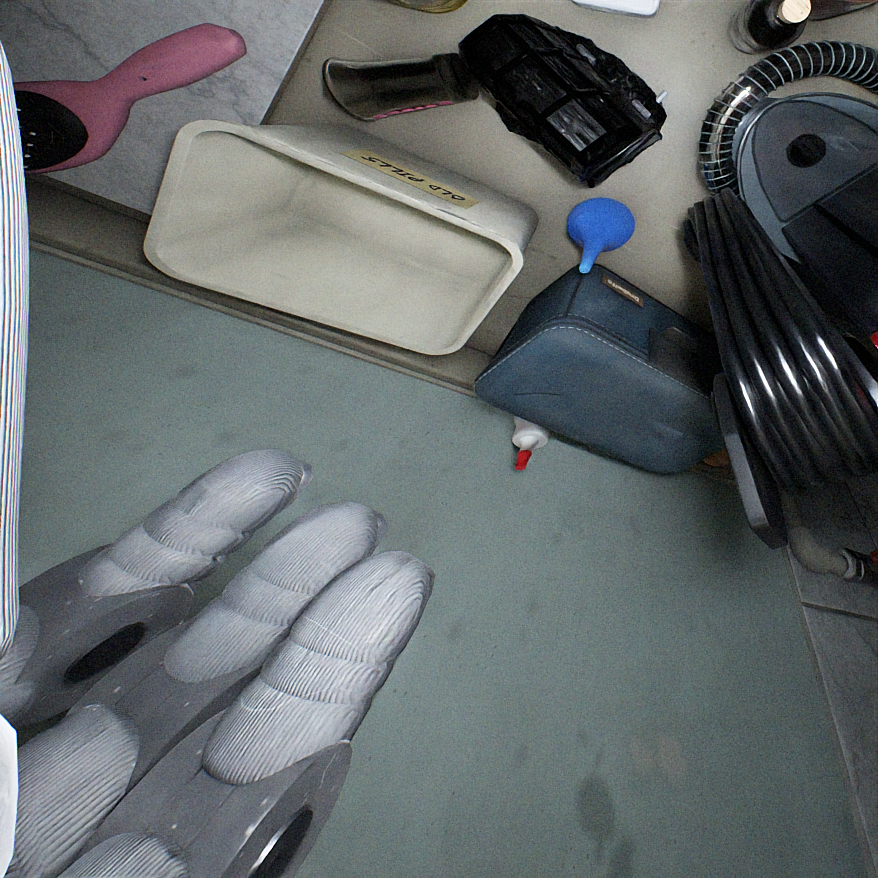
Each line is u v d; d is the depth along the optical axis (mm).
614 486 388
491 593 267
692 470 462
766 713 307
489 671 237
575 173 228
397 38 271
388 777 190
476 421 358
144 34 251
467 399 370
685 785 248
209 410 257
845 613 423
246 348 297
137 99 261
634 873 210
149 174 291
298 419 281
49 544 186
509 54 204
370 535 62
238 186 256
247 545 221
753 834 249
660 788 241
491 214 280
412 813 186
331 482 264
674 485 433
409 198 236
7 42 247
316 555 56
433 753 202
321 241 317
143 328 271
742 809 255
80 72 258
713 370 362
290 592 53
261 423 267
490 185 326
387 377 342
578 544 325
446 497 296
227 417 259
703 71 300
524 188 330
